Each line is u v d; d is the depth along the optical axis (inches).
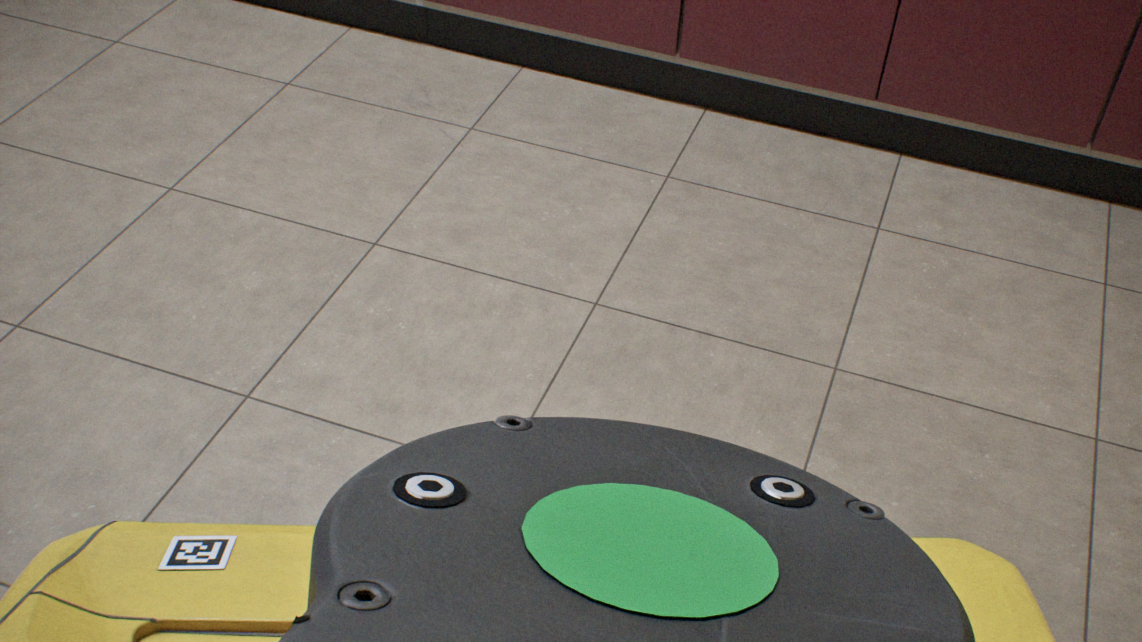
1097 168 86.58
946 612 4.07
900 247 82.12
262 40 97.55
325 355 70.64
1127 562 62.87
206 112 89.14
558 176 85.85
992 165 89.17
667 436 5.10
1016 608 8.98
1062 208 86.86
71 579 8.64
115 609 8.45
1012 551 62.93
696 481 4.73
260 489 62.84
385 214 81.21
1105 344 75.87
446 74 95.40
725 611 3.82
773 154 89.76
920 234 83.39
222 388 68.11
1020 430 69.65
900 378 72.31
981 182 88.72
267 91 91.84
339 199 82.15
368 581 3.66
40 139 85.20
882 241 82.50
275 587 8.82
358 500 4.13
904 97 85.76
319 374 69.44
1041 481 66.77
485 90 93.96
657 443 5.01
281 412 67.02
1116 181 86.75
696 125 92.10
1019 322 76.95
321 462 64.48
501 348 72.05
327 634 3.37
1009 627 8.72
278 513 61.74
